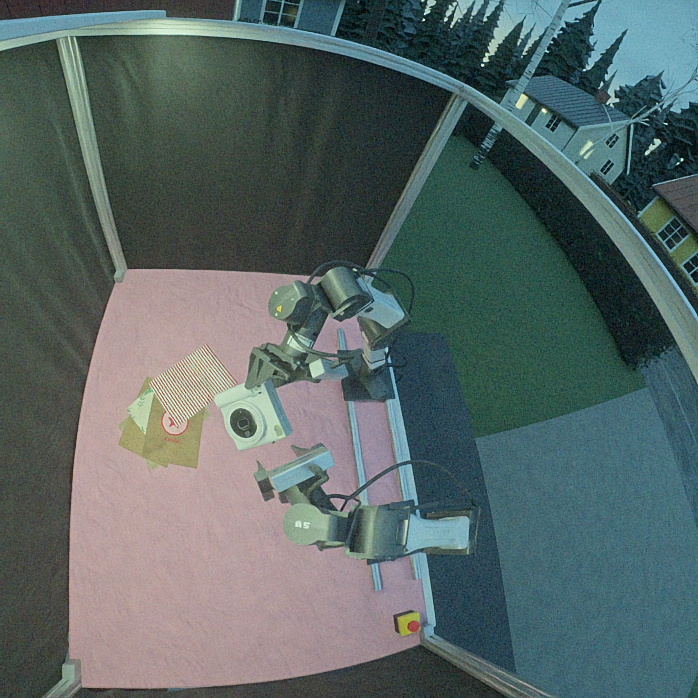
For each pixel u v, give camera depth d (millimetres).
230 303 1156
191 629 540
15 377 442
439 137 780
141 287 1067
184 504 746
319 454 402
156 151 707
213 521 749
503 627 1313
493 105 532
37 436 509
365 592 744
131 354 924
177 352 989
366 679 515
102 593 504
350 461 976
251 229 1073
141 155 704
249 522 782
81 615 444
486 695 359
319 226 1120
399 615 699
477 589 1457
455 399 2206
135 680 400
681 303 232
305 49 545
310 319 553
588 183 353
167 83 541
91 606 470
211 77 564
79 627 424
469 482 1878
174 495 750
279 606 659
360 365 1137
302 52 552
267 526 791
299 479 383
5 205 359
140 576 577
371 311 632
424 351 2354
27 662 267
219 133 723
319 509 347
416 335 2414
